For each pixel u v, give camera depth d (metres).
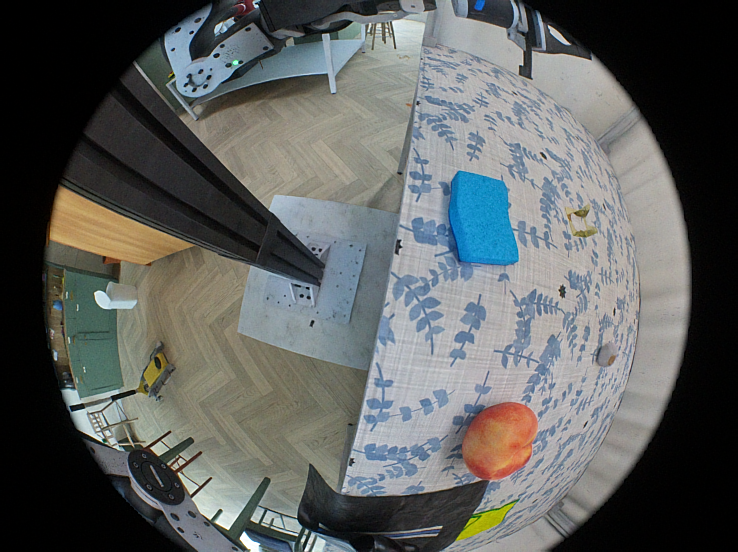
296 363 0.972
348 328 0.526
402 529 0.153
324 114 1.134
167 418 0.893
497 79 0.248
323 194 1.060
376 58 1.259
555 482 0.148
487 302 0.194
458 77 0.239
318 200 0.561
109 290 0.716
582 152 0.231
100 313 0.698
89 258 0.591
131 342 0.955
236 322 0.990
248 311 0.529
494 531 0.133
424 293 0.195
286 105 1.157
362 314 0.530
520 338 0.190
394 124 1.120
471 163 0.211
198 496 0.757
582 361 0.184
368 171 1.075
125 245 0.574
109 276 0.922
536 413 0.179
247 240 0.189
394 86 1.180
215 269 1.020
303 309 0.521
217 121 1.168
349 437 0.811
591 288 0.196
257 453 0.901
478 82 0.240
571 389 0.180
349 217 0.555
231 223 0.146
